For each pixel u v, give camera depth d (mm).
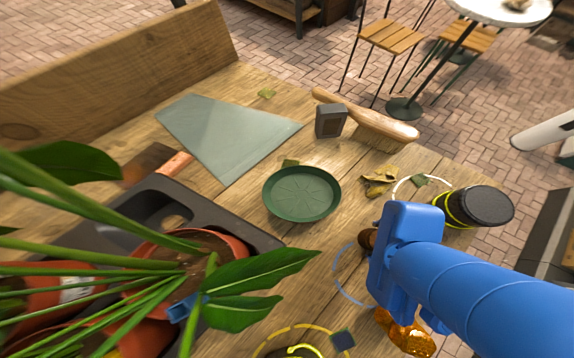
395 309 177
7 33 1443
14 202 298
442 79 1637
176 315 150
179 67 362
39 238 284
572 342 54
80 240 238
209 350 253
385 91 1536
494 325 70
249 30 1667
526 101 1623
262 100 406
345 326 274
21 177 62
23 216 292
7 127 258
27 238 282
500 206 287
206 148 353
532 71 1770
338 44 1692
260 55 1568
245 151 357
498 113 1552
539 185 1335
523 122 1534
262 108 399
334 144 381
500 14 713
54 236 286
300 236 314
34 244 101
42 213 296
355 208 338
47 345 170
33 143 288
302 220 279
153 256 203
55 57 1399
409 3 2011
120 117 349
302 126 391
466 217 283
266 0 1540
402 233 171
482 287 83
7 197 300
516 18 712
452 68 1696
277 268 127
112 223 98
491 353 69
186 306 148
